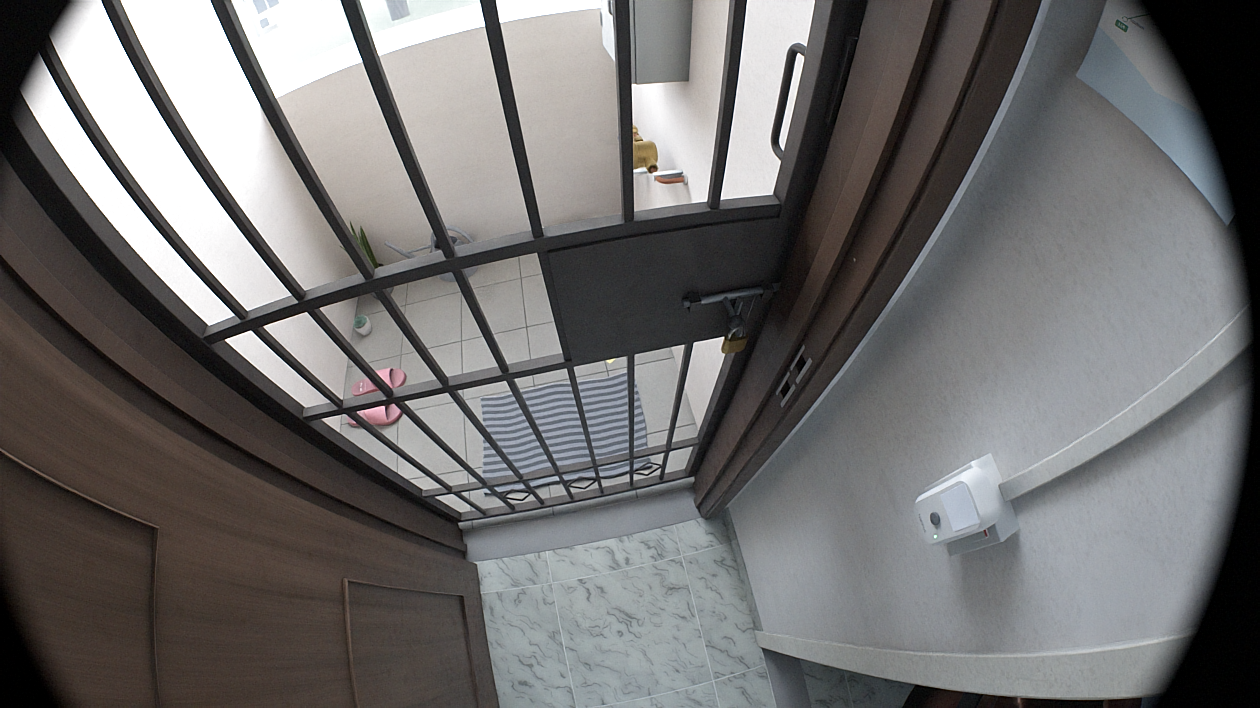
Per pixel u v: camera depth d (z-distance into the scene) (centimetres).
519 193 194.8
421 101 143.4
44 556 12.6
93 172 47.5
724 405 96.2
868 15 25.1
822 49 30.4
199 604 30.5
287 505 53.6
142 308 34.5
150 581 24.7
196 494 35.8
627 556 136.7
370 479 91.9
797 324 53.3
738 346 65.5
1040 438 25.4
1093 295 18.4
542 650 121.3
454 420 166.0
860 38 27.4
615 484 143.5
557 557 137.6
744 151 73.2
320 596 54.3
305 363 148.4
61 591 13.2
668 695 111.7
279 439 60.5
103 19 33.4
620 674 116.3
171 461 32.9
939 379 38.8
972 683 29.9
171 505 31.3
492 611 128.4
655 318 62.6
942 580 39.1
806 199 47.6
